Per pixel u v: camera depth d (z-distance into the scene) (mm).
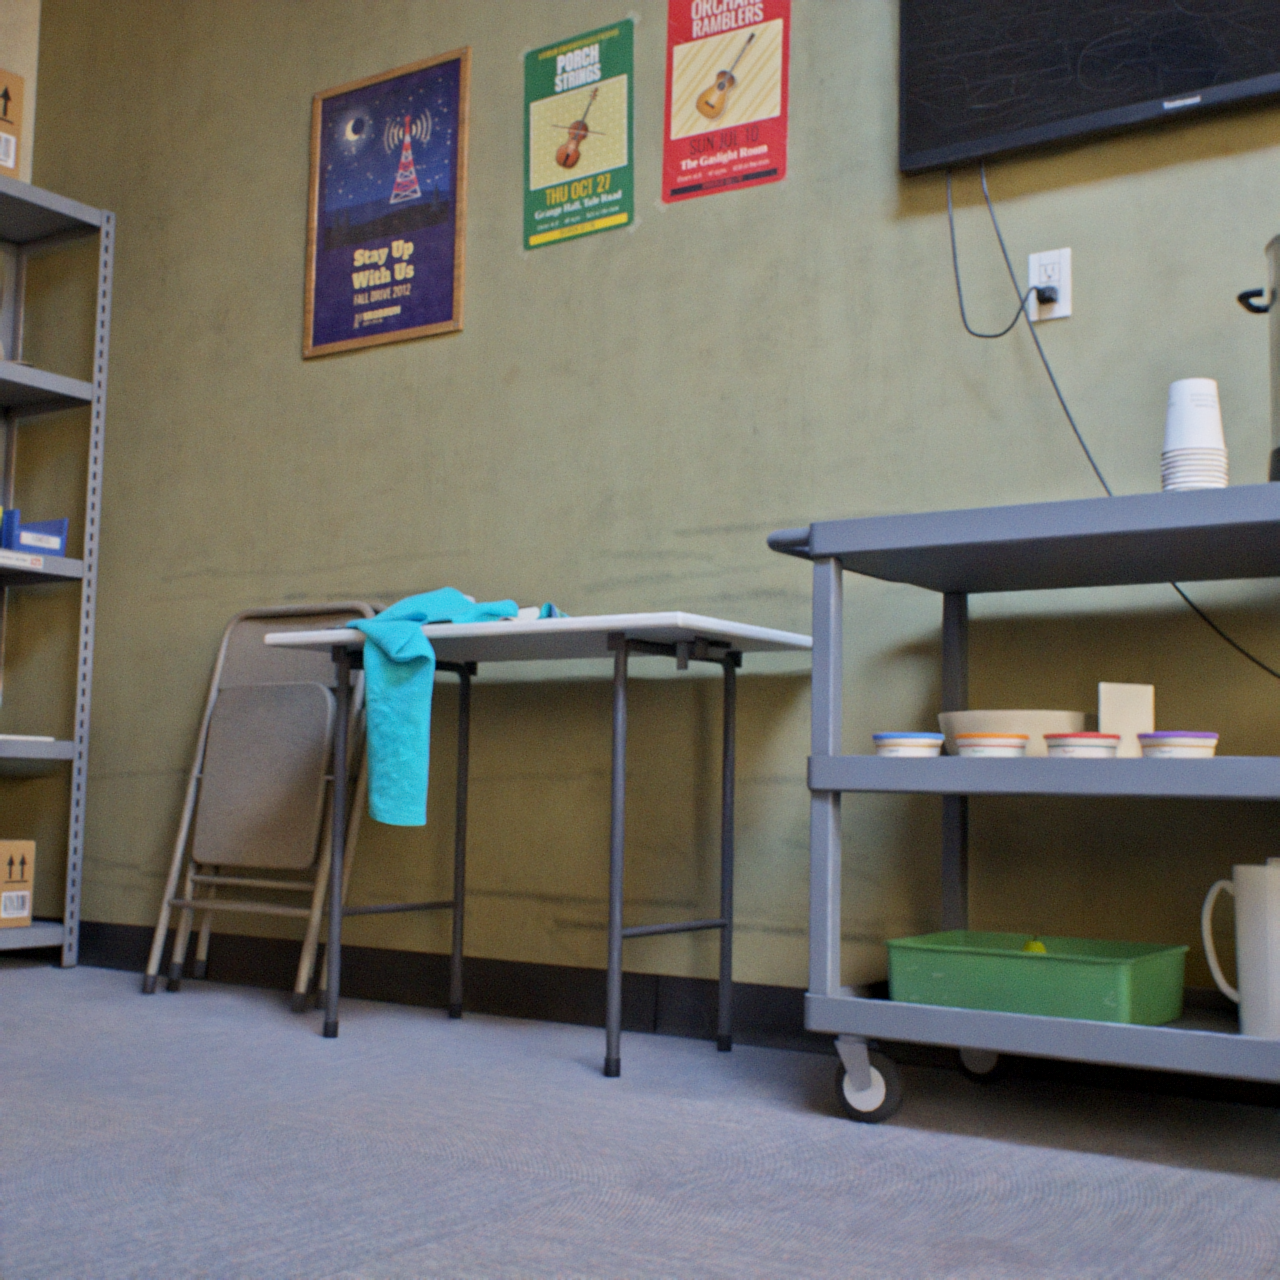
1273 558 2256
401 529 3529
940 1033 2154
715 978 2991
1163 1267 1581
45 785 4134
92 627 4014
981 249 2826
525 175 3421
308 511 3693
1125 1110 2384
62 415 4232
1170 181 2650
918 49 2844
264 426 3800
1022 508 2156
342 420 3659
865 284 2947
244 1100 2325
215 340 3924
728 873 2877
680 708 3087
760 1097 2428
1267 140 2569
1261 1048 1929
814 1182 1900
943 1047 2730
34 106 4424
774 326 3046
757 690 2996
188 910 3517
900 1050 2772
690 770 3062
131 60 4204
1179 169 2643
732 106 3143
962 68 2794
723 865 2881
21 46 4397
